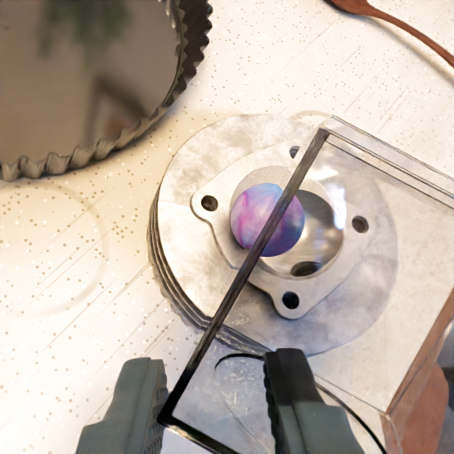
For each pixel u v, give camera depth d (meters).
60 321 0.264
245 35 0.381
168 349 0.276
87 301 0.272
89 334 0.266
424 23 0.452
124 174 0.308
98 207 0.295
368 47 0.417
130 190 0.305
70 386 0.254
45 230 0.280
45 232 0.280
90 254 0.283
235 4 0.391
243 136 0.303
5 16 0.324
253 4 0.396
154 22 0.358
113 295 0.278
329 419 0.111
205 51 0.364
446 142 0.402
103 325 0.270
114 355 0.266
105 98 0.323
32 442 0.240
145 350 0.272
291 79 0.378
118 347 0.268
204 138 0.294
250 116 0.310
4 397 0.244
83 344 0.264
